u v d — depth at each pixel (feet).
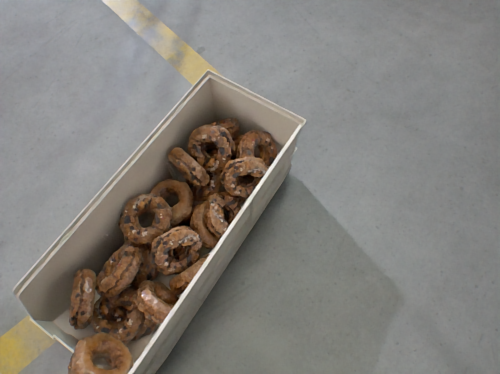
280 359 1.976
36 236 2.274
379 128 2.614
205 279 1.840
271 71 2.844
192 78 2.814
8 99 2.732
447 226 2.298
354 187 2.415
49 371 1.953
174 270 1.924
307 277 2.163
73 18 3.099
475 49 2.939
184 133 2.170
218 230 1.993
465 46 2.954
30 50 2.943
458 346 2.003
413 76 2.820
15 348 2.001
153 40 2.987
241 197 2.272
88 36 3.009
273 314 2.075
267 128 2.177
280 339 2.019
